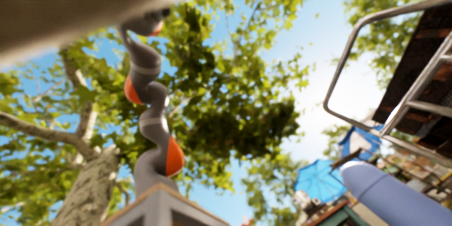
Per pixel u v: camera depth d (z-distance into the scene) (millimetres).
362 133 4234
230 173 2973
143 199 306
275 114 2675
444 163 507
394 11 519
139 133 1798
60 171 3510
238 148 2773
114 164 2249
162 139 701
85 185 1790
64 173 3476
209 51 1683
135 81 665
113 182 2050
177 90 1988
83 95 1384
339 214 1504
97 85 1475
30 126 1849
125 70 1524
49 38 136
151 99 769
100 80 1444
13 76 4232
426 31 1094
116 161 2321
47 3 121
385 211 1382
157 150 686
